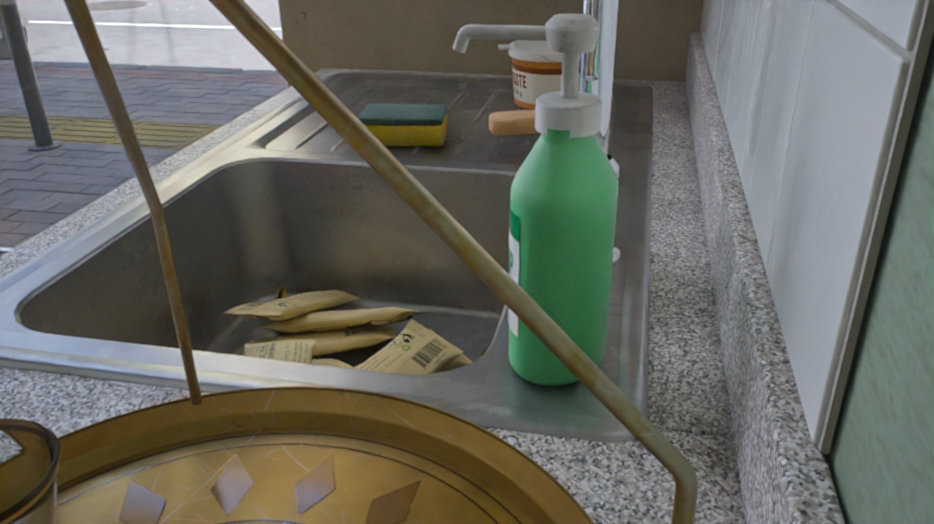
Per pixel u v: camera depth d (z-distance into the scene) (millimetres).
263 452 407
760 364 359
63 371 477
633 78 1161
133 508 372
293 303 767
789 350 355
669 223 674
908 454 225
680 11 1106
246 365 480
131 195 746
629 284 568
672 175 781
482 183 797
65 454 391
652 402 446
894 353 244
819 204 323
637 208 694
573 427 421
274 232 866
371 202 831
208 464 400
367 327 793
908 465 225
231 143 878
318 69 1257
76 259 616
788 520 278
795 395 335
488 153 860
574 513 348
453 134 924
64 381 471
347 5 1201
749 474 361
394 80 1146
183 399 422
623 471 395
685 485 202
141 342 691
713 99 772
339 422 423
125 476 392
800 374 330
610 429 419
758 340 375
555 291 423
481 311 852
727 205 530
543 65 966
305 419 425
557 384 451
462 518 364
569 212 403
